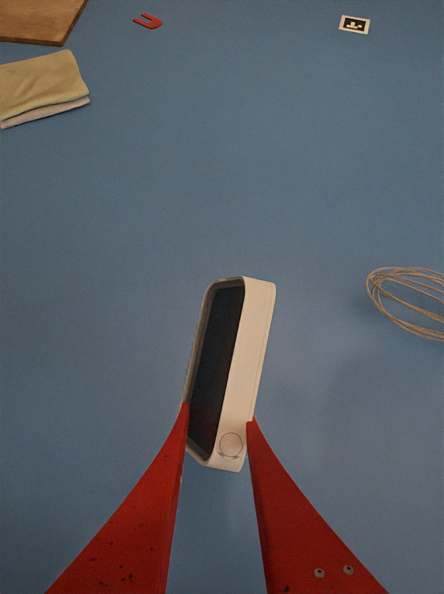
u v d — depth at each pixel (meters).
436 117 0.504
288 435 0.304
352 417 0.313
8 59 0.542
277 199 0.426
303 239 0.400
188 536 0.270
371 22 0.618
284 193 0.431
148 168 0.445
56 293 0.361
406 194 0.435
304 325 0.352
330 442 0.303
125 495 0.281
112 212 0.411
